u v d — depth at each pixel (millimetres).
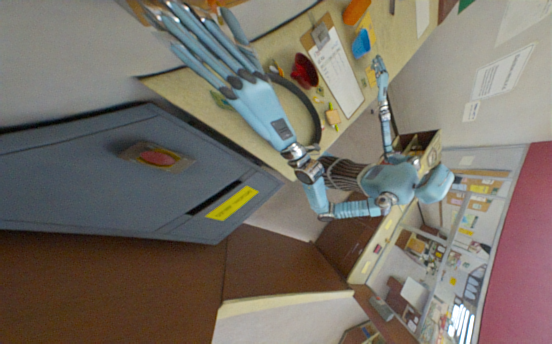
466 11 1200
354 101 807
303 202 1553
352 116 828
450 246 1297
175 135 519
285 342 1964
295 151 325
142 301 417
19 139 429
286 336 1944
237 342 1510
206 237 625
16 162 433
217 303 472
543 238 1093
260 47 506
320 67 638
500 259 1114
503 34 1194
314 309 2200
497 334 929
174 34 206
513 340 899
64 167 454
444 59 1426
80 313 375
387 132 920
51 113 427
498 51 1253
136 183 504
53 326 353
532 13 1105
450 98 1637
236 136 503
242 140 515
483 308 1008
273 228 1397
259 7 414
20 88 344
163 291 450
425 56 1480
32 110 402
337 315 2759
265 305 570
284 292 657
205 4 284
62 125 443
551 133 1499
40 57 303
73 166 458
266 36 513
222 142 1021
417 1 1002
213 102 461
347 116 797
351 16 657
